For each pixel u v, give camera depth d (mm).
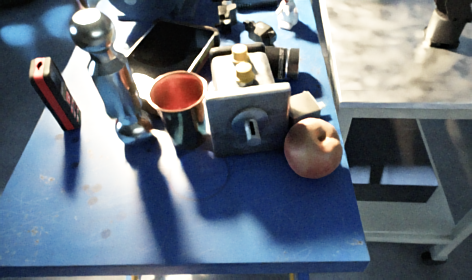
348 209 464
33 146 558
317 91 610
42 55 1975
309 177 472
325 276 1138
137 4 695
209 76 648
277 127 490
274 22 753
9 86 1815
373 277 1130
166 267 435
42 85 496
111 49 424
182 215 469
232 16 734
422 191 1001
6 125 1637
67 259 437
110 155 539
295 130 464
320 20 2081
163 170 517
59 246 448
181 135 506
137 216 471
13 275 458
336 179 494
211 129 474
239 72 448
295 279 1136
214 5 807
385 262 1159
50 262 435
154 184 502
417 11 759
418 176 997
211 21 765
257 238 444
